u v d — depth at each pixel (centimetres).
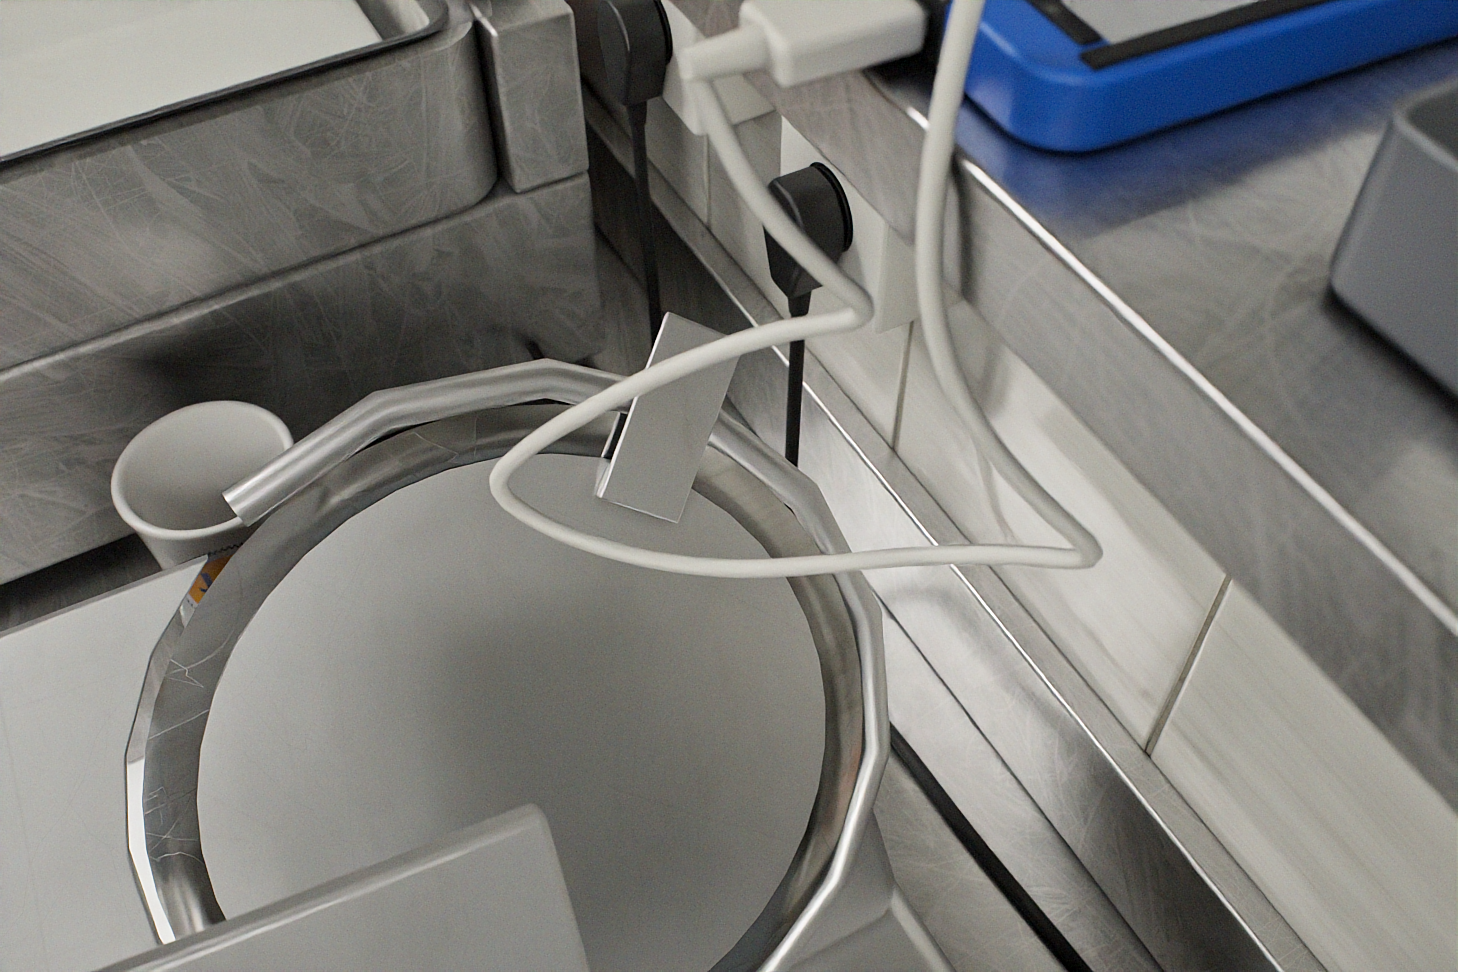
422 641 43.9
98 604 39.9
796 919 51.9
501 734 45.6
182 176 63.4
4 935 40.5
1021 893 64.4
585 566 45.7
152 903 61.6
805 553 49.1
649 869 48.7
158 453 68.7
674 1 27.0
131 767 66.0
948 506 68.2
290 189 66.8
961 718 71.2
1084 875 65.6
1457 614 14.9
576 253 79.1
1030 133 20.0
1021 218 19.3
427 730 44.5
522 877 26.8
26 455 69.6
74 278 64.2
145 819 41.6
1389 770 45.9
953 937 63.7
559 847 47.2
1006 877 64.9
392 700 43.9
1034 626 64.1
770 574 30.0
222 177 64.5
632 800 48.0
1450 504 15.9
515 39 67.3
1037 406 57.2
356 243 71.0
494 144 74.0
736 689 48.8
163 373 70.4
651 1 64.1
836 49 20.5
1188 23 19.7
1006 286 20.3
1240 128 20.6
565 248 78.4
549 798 46.7
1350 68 21.5
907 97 21.1
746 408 83.4
